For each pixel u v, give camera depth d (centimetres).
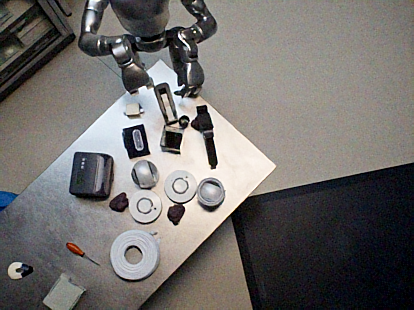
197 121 159.6
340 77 251.0
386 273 226.9
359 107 246.6
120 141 165.1
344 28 256.6
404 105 244.6
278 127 248.3
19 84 261.6
